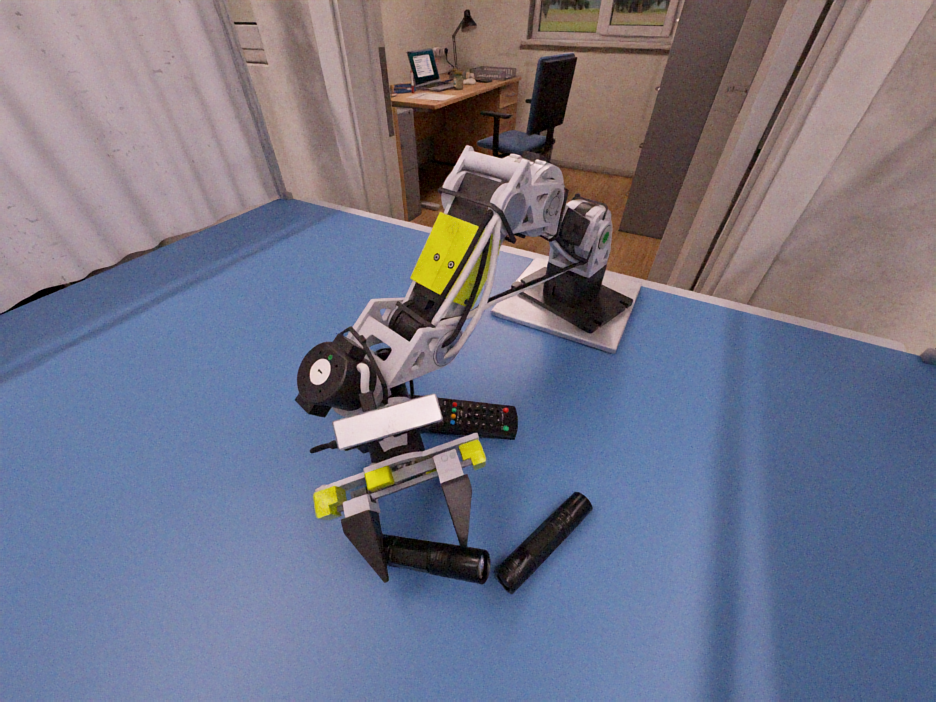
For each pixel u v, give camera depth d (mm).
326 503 343
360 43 899
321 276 767
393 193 1163
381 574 324
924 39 489
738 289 761
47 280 735
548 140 2719
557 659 318
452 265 378
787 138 605
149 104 773
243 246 864
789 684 306
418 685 306
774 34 1064
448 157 3822
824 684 306
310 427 494
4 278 683
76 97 690
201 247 861
